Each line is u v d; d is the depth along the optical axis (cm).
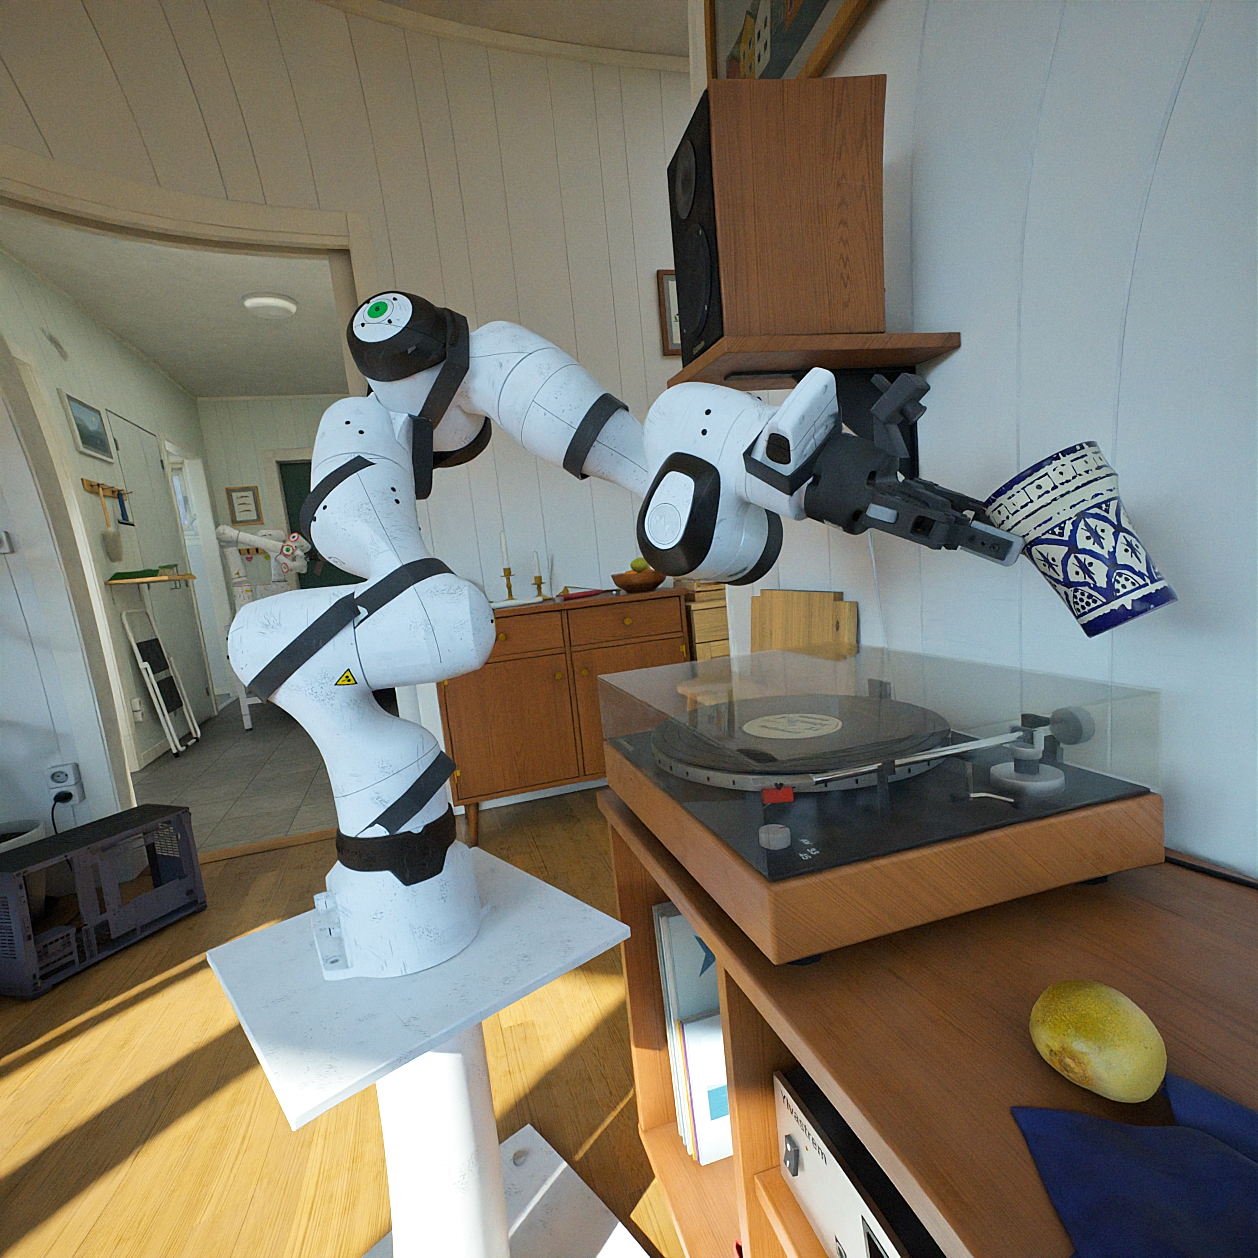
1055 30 68.4
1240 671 57.5
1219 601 58.0
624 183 258.6
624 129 256.5
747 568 72.0
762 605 126.1
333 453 75.3
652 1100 94.9
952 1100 37.1
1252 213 55.8
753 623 129.7
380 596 68.1
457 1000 65.3
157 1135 128.1
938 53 79.1
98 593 375.3
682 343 84.3
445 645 68.6
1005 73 72.0
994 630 79.5
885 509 52.1
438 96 238.5
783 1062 59.2
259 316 434.9
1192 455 58.5
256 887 221.4
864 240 74.7
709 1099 89.1
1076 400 66.6
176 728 457.3
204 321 453.1
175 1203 115.3
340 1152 116.8
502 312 251.6
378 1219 105.0
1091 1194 32.1
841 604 103.0
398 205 238.3
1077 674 70.2
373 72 233.0
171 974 176.6
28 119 214.3
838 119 72.5
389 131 235.4
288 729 460.7
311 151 230.0
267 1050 61.4
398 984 68.9
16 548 220.3
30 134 214.5
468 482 254.9
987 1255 30.5
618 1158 109.3
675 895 62.9
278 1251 104.3
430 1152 74.4
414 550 72.1
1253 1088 38.8
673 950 88.5
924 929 52.4
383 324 73.5
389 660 67.9
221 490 634.5
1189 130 59.2
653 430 66.8
